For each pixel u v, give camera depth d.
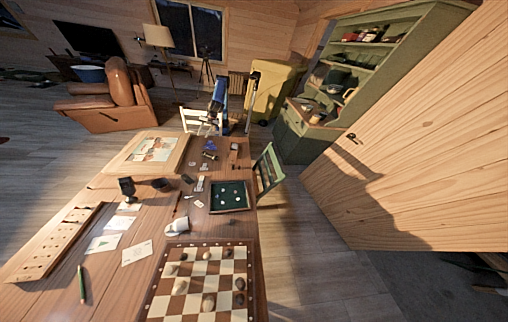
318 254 1.142
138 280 0.453
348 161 1.100
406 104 0.747
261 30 2.935
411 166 0.765
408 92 0.733
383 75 0.960
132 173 0.750
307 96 1.979
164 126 2.308
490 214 0.564
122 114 1.840
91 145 1.752
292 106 1.726
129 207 0.626
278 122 2.247
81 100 1.579
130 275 0.460
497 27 0.499
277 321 0.835
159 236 0.556
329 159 1.269
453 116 0.613
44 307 0.388
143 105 1.873
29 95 2.503
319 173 1.408
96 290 0.425
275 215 1.355
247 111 2.666
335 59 1.435
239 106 3.452
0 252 0.904
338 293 0.970
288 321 0.840
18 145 1.598
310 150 1.694
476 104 0.558
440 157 0.664
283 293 0.933
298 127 1.560
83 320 0.380
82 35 2.760
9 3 2.425
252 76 1.246
